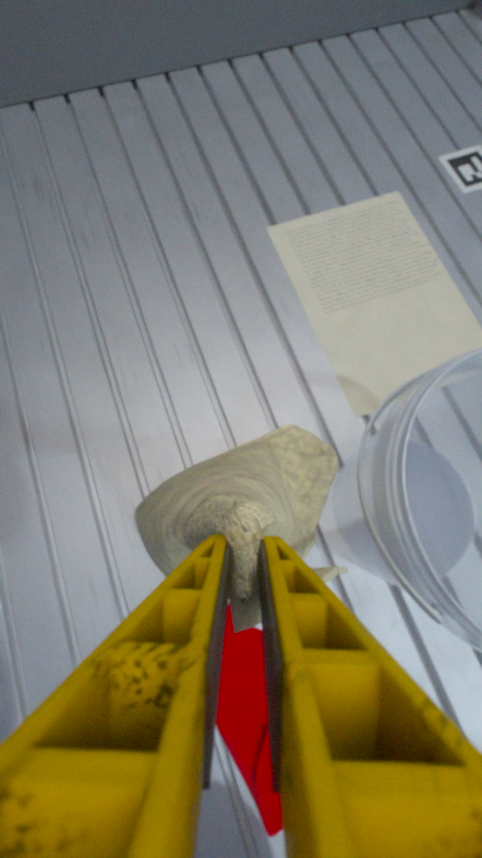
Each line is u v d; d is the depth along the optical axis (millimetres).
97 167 516
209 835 315
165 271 486
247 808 321
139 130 538
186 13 518
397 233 500
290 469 379
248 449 322
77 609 360
